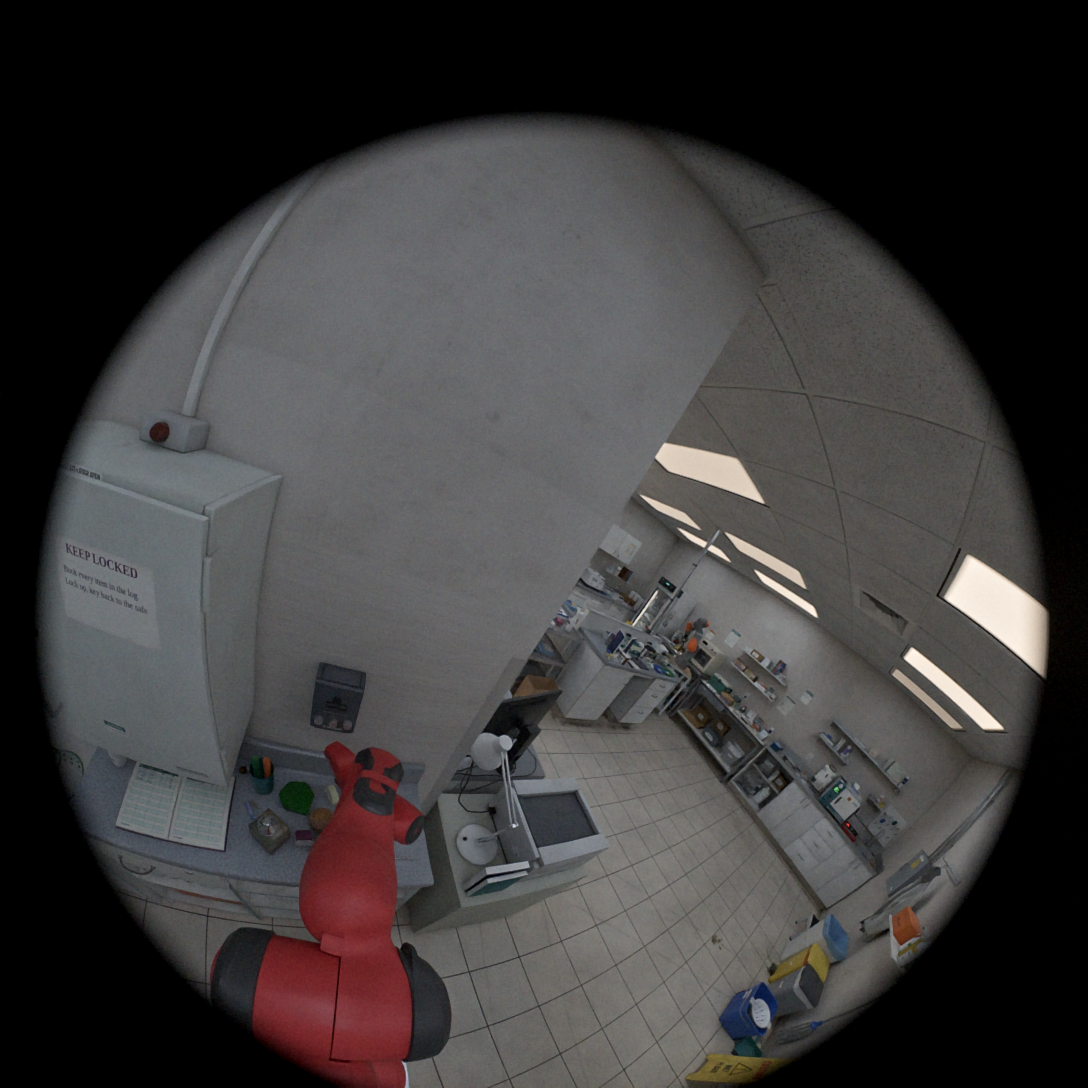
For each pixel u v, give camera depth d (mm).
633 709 3653
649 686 3498
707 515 3207
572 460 559
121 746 237
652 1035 796
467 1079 444
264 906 578
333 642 578
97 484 111
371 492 462
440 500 516
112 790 260
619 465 597
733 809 3373
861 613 1989
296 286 225
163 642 228
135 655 210
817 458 956
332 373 332
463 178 192
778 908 1985
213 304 173
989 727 892
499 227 269
